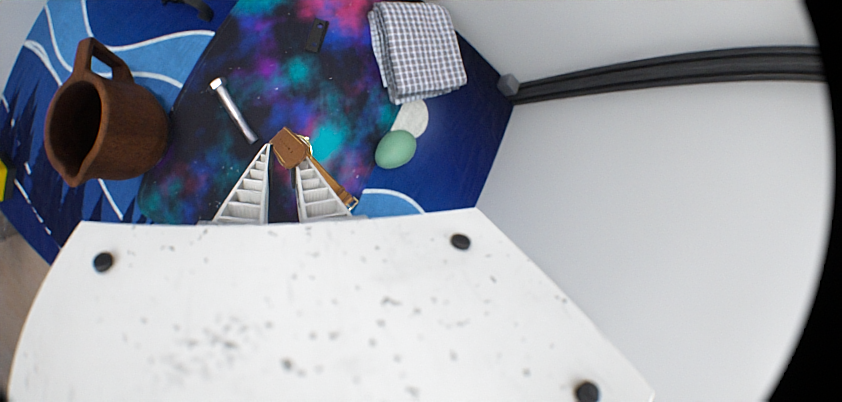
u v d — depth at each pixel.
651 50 0.273
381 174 0.468
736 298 0.082
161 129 0.259
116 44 0.255
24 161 0.162
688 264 0.167
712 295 0.117
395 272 0.057
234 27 0.345
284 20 0.379
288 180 0.398
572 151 0.417
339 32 0.420
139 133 0.212
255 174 0.116
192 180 0.333
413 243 0.068
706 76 0.192
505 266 0.064
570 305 0.051
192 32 0.317
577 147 0.410
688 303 0.144
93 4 0.214
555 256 0.354
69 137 0.154
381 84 0.458
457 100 0.536
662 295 0.182
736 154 0.137
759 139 0.099
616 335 0.208
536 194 0.447
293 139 0.136
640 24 0.253
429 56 0.425
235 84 0.355
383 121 0.463
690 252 0.171
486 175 0.581
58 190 0.212
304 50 0.397
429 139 0.509
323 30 0.404
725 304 0.094
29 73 0.152
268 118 0.380
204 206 0.342
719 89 0.174
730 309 0.083
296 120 0.399
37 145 0.182
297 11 0.386
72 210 0.228
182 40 0.311
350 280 0.053
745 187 0.115
